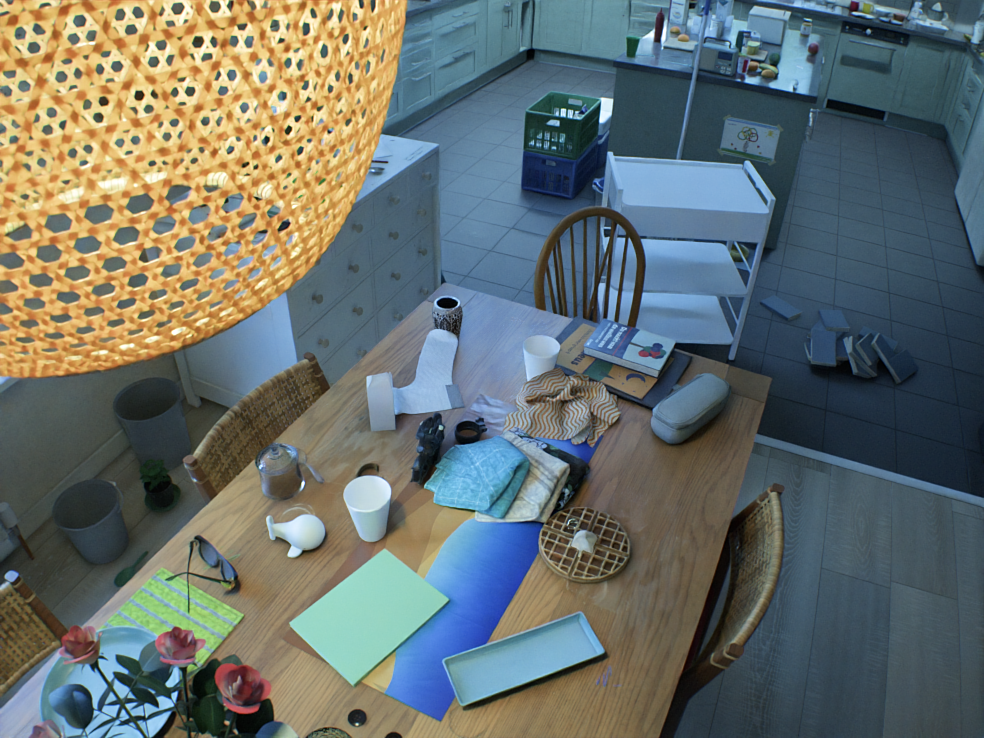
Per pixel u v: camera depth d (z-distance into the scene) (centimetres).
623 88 388.6
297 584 128.8
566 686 114.8
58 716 102.8
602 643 121.5
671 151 397.7
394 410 167.3
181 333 46.5
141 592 124.4
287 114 39.2
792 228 428.5
